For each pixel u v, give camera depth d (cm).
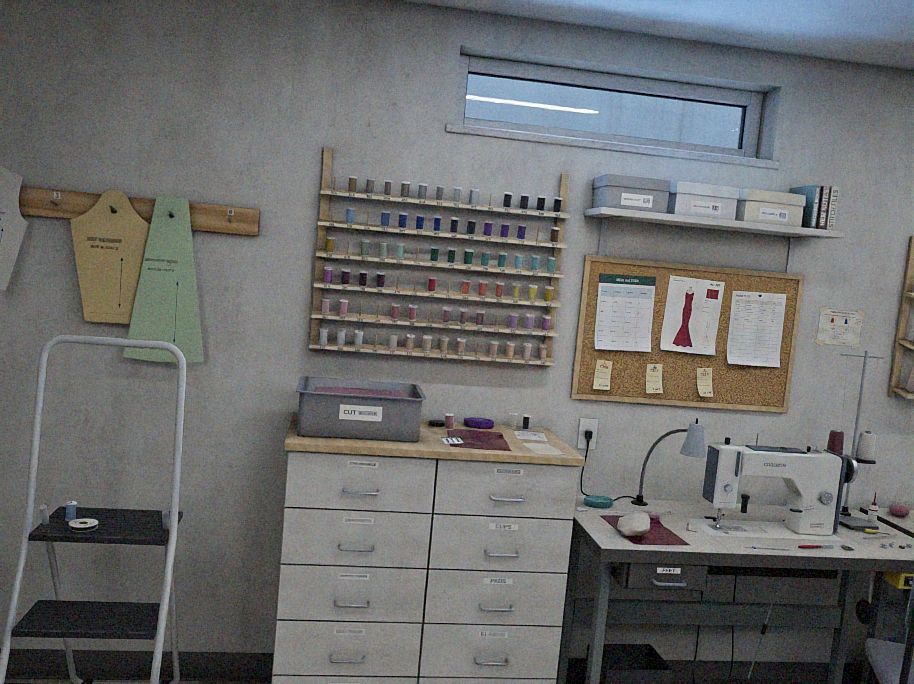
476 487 253.3
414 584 253.8
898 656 253.7
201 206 276.8
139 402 283.0
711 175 303.0
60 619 232.3
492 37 286.5
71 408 280.0
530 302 290.8
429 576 254.2
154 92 272.9
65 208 270.8
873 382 321.3
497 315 291.2
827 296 314.7
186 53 273.0
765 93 314.5
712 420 313.5
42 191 269.3
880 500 327.3
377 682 255.6
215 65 274.7
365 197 279.0
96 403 281.0
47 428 279.6
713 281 306.2
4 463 278.9
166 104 273.9
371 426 254.2
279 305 286.1
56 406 279.3
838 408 320.4
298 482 245.4
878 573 316.4
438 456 249.0
